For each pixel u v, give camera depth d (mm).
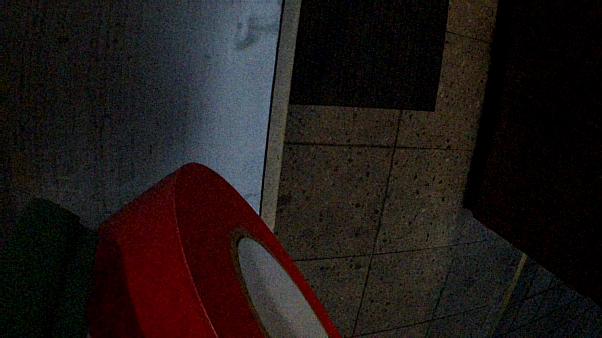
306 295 98
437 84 1273
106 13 149
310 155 1209
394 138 1286
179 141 178
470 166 1436
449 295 1644
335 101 1177
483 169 1402
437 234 1488
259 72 180
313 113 1170
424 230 1458
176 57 166
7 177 152
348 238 1353
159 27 159
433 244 1499
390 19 1146
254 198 199
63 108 155
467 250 1583
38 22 137
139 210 57
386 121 1256
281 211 1237
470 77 1312
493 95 1351
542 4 1042
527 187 1148
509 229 1210
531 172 1134
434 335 1715
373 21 1132
